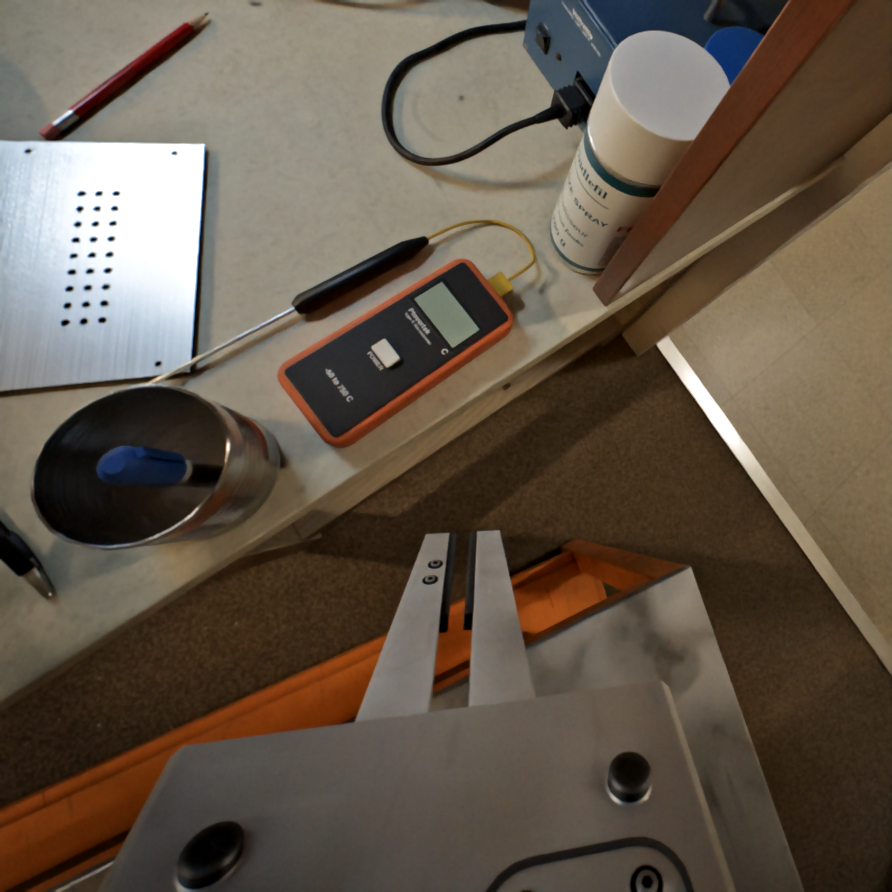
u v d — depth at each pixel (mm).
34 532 304
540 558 1092
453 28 490
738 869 524
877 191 1709
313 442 358
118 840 684
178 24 416
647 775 83
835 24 186
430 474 1079
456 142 456
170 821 72
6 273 332
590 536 1134
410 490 1060
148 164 375
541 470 1145
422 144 446
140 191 368
